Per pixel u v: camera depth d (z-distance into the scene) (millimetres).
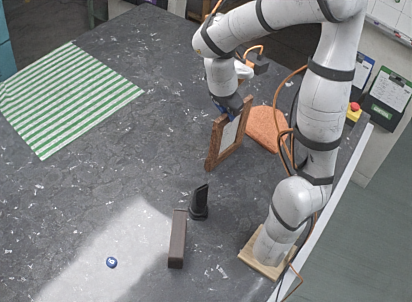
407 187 2318
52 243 898
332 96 561
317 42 3446
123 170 1093
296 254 906
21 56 2808
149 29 1637
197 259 931
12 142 1106
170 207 1028
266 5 556
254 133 1227
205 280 893
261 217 1040
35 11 3355
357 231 2042
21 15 3291
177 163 1136
